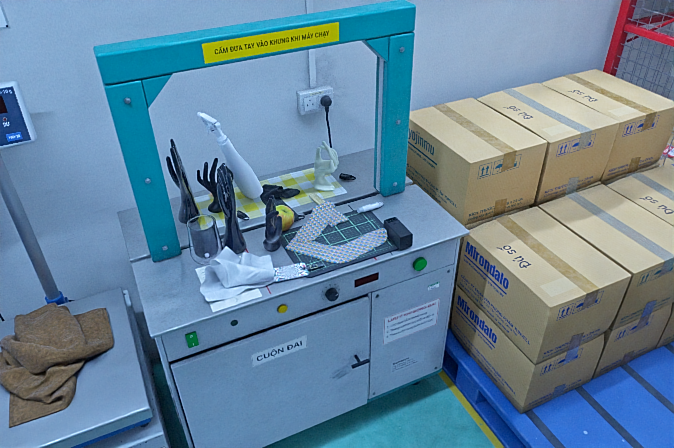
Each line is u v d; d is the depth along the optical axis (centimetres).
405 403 200.6
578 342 169.1
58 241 176.3
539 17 211.5
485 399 198.0
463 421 194.1
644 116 191.9
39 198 166.4
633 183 200.7
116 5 147.8
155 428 146.6
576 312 158.6
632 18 224.4
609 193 195.6
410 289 164.5
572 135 180.5
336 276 144.7
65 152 162.5
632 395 184.3
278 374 156.8
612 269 163.1
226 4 159.8
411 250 152.2
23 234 157.8
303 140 195.5
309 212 169.6
